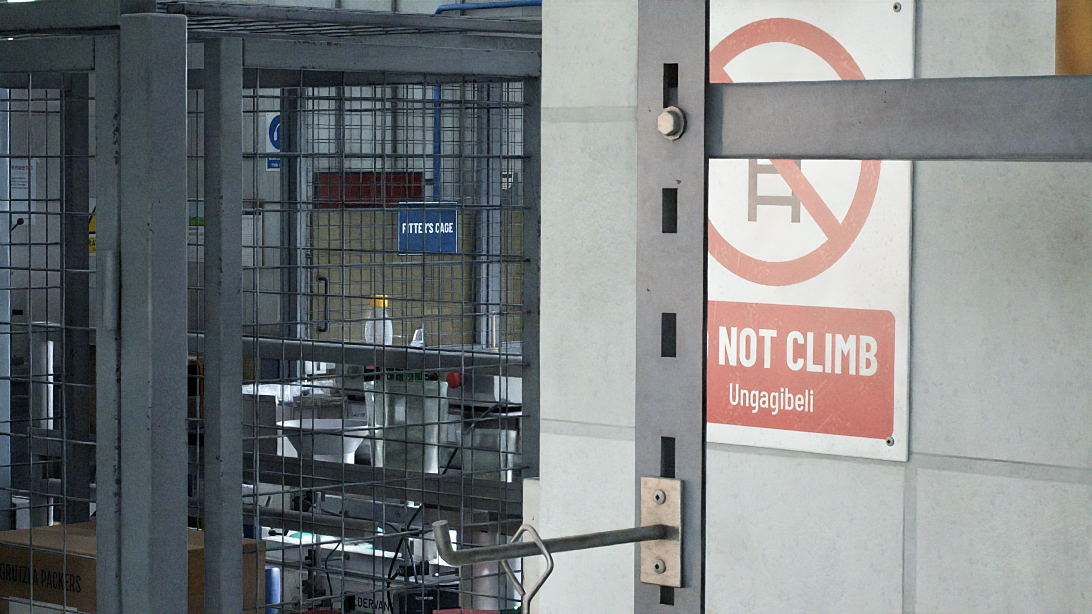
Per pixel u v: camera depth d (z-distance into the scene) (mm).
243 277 13158
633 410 1774
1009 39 1568
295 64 2997
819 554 1673
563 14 1805
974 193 1587
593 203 1792
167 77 2863
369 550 7178
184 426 2896
